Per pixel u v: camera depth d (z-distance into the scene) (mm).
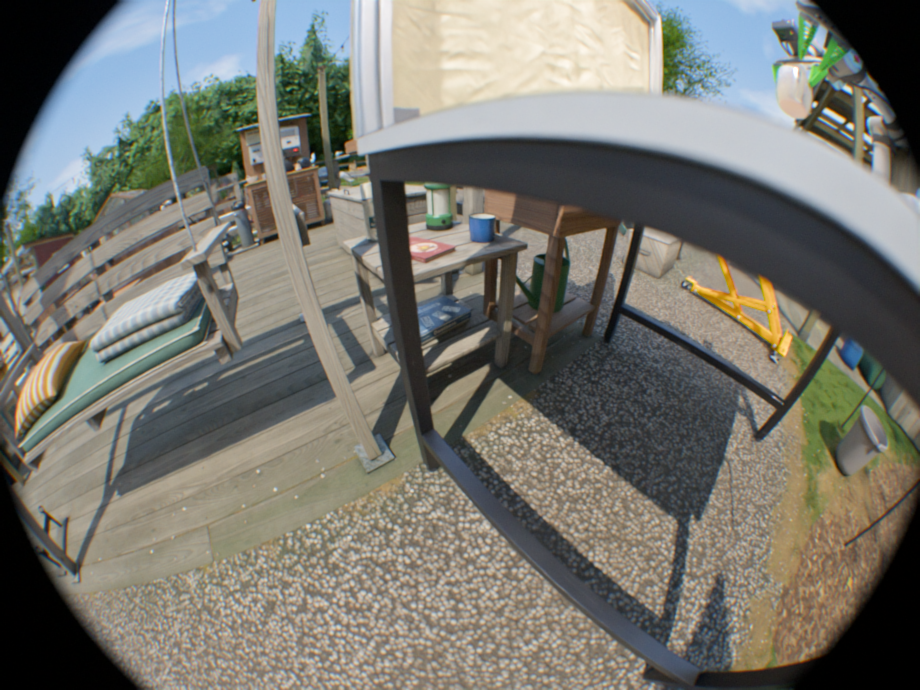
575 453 803
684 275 2058
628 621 263
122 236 459
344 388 672
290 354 1201
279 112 19336
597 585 466
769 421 646
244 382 1032
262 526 558
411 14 224
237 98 17735
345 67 25300
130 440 633
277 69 16710
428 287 1733
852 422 523
